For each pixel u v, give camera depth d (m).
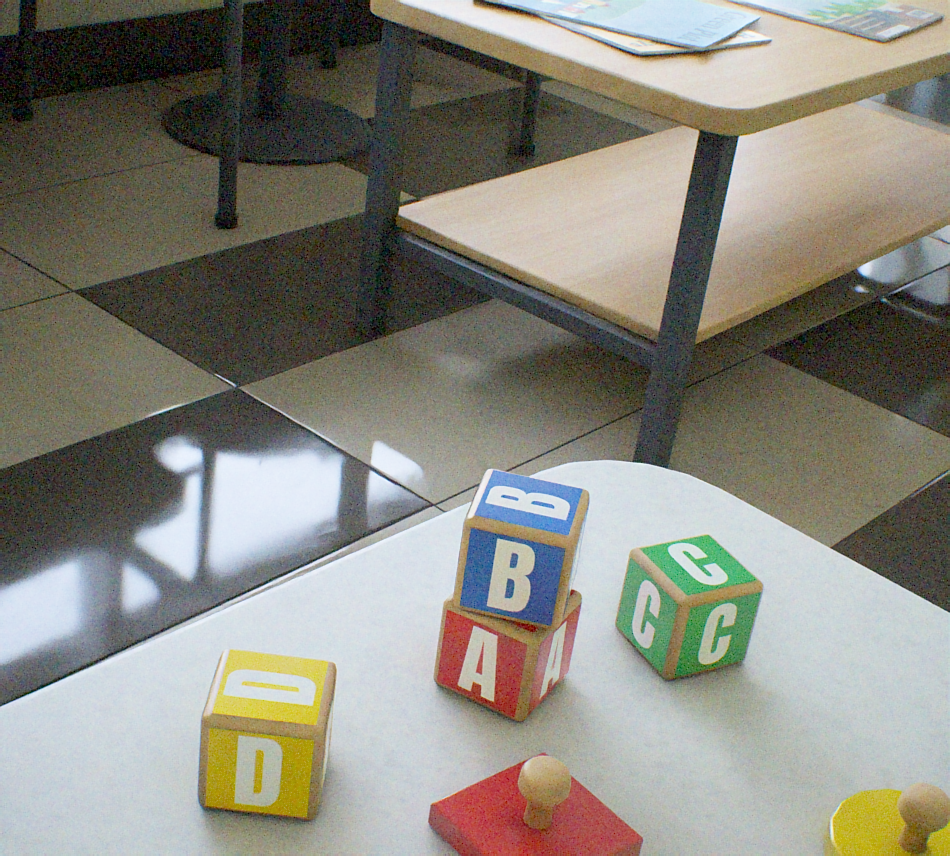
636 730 0.553
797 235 1.938
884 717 0.577
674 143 2.200
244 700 0.482
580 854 0.481
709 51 1.631
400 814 0.501
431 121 2.650
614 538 0.662
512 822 0.490
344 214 2.232
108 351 1.780
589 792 0.506
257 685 0.489
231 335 1.853
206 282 1.974
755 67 1.598
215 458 1.604
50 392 1.681
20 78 2.375
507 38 1.587
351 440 1.670
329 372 1.801
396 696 0.553
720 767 0.541
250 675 0.493
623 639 0.600
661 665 0.578
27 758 0.502
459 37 1.627
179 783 0.501
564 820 0.493
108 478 1.546
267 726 0.474
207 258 2.039
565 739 0.544
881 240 1.960
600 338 1.670
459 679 0.553
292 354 1.829
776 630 0.617
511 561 0.523
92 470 1.555
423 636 0.586
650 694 0.572
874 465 1.766
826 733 0.564
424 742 0.533
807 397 1.897
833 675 0.596
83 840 0.474
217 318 1.888
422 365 1.845
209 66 2.748
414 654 0.575
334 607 0.595
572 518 0.527
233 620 0.580
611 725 0.553
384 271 1.862
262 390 1.743
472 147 2.557
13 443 1.581
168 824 0.484
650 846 0.502
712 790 0.530
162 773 0.504
